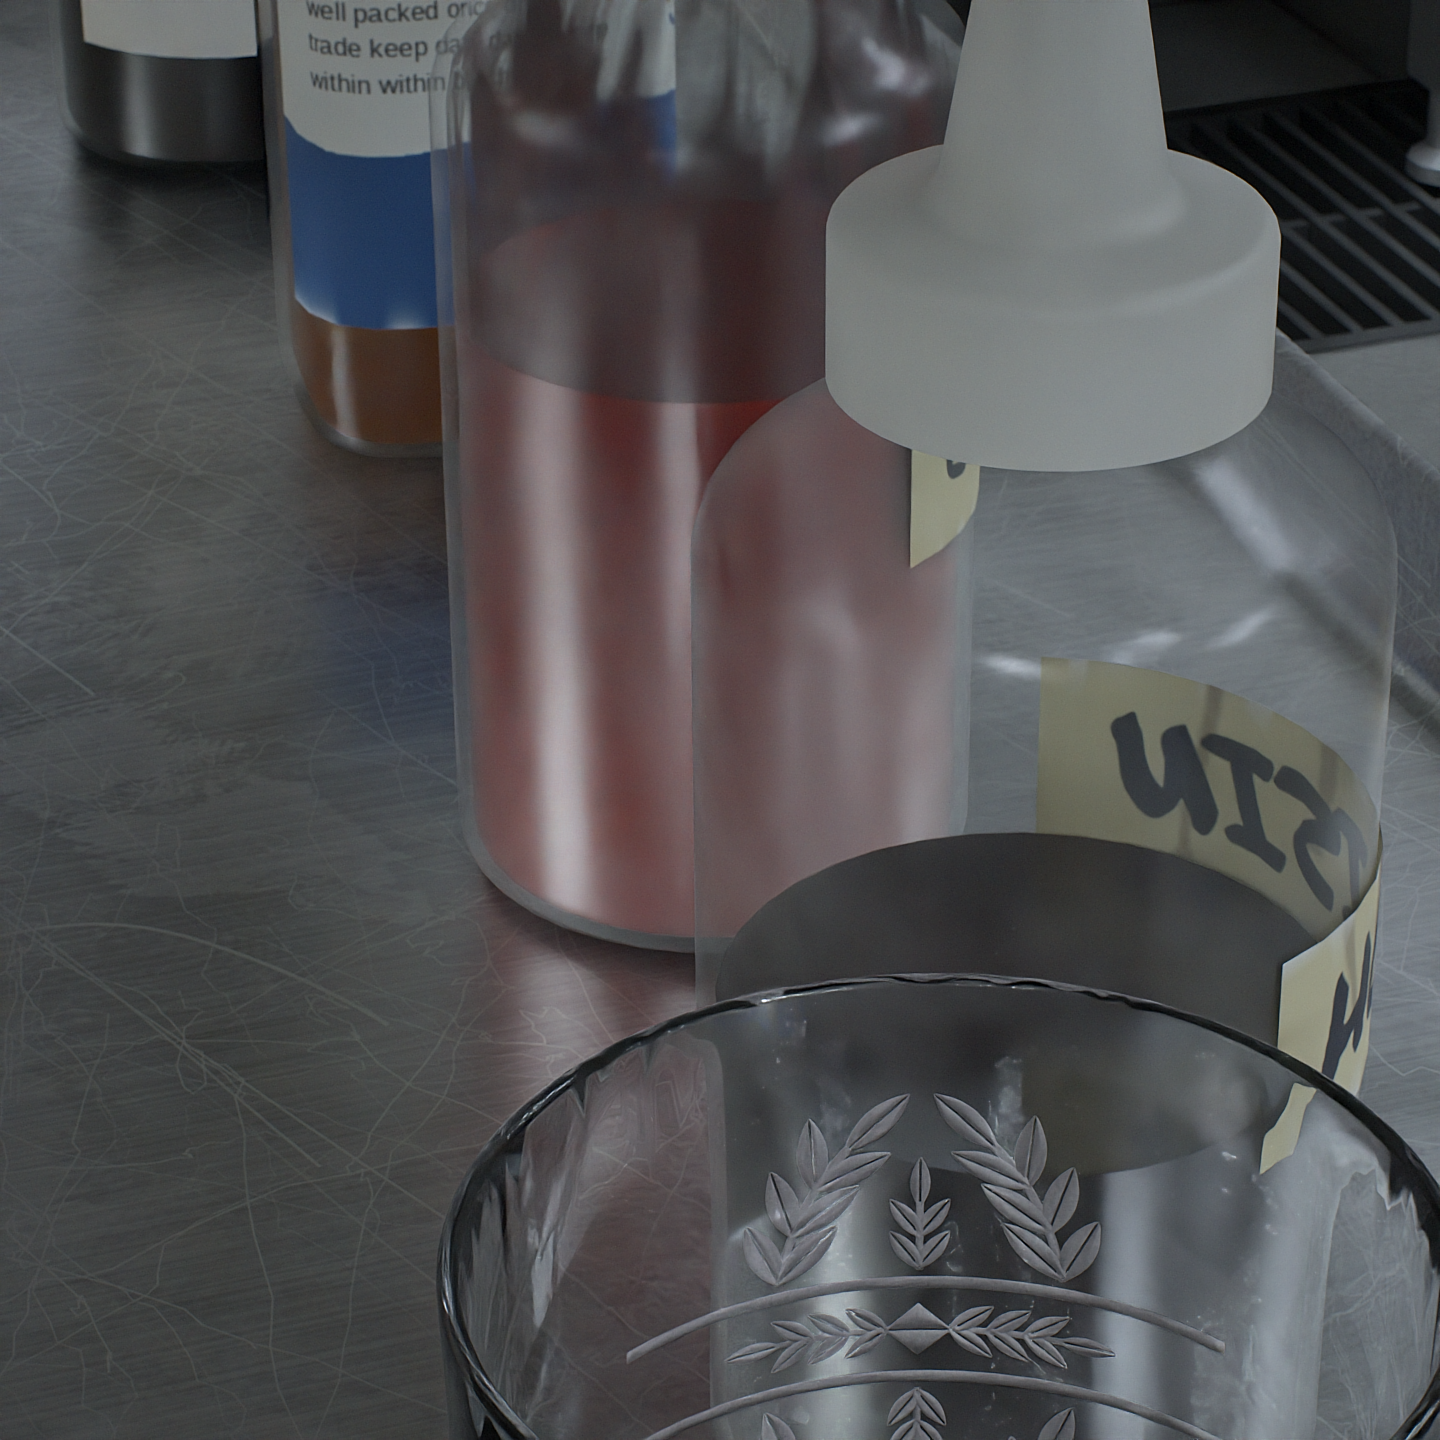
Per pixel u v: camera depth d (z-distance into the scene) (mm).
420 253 652
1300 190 2075
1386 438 607
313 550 645
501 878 561
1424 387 1853
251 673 611
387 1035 528
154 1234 492
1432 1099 514
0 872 564
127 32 764
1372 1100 514
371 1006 534
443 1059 524
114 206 766
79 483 667
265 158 692
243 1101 516
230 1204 497
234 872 563
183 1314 479
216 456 675
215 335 716
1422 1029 528
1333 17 2264
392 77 638
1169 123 2133
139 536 650
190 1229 493
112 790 582
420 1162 504
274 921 552
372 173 645
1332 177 2084
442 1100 516
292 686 608
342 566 641
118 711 602
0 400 694
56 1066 523
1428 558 598
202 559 643
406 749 592
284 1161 505
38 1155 506
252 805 578
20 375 702
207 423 685
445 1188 500
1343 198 2044
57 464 673
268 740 594
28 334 717
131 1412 464
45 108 810
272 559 643
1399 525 605
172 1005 535
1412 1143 506
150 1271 486
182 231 756
